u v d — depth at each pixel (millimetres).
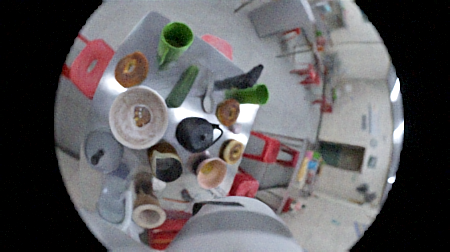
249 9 1449
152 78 299
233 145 473
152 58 288
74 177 309
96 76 346
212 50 403
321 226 803
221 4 1154
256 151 1803
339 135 3479
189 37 272
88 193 176
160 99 272
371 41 1497
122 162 263
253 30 1536
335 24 2009
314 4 1694
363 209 1073
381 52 1441
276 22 1258
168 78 328
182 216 389
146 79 289
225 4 1188
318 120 4175
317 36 1497
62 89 347
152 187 320
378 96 2353
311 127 3545
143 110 288
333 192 2897
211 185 406
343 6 1250
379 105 2295
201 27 1071
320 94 4203
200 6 1004
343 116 3526
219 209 59
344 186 2687
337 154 4198
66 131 415
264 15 1287
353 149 3645
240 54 1431
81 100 509
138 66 249
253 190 974
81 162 174
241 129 527
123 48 227
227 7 1214
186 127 336
